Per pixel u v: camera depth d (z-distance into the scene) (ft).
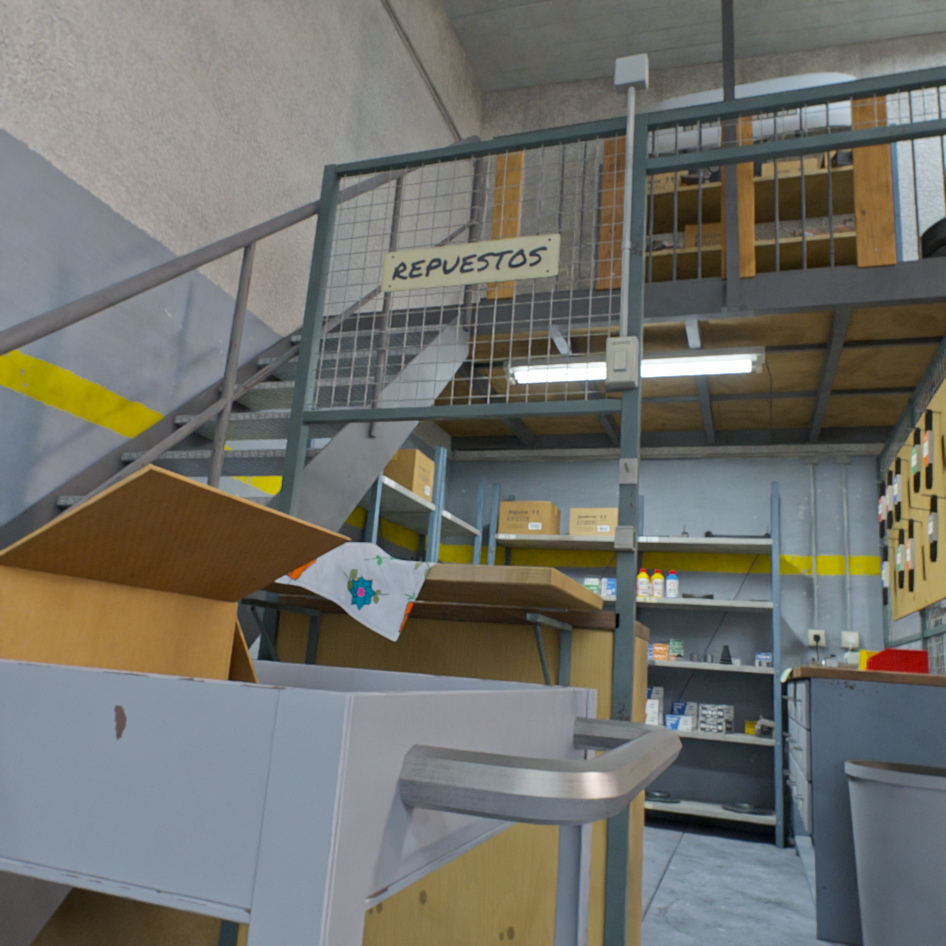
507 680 5.900
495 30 19.046
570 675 5.757
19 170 7.740
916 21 17.291
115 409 8.892
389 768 0.903
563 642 5.734
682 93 19.265
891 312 11.091
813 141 6.102
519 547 17.574
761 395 14.483
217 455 6.145
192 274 10.136
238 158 11.064
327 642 6.468
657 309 10.954
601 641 5.743
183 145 9.989
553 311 11.477
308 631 6.550
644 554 16.852
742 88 17.218
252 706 0.835
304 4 12.736
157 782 0.851
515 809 0.885
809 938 8.727
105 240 8.769
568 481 17.809
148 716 0.875
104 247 8.755
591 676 5.706
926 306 10.844
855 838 8.042
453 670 6.057
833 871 8.811
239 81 11.096
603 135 6.795
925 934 7.252
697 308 10.766
